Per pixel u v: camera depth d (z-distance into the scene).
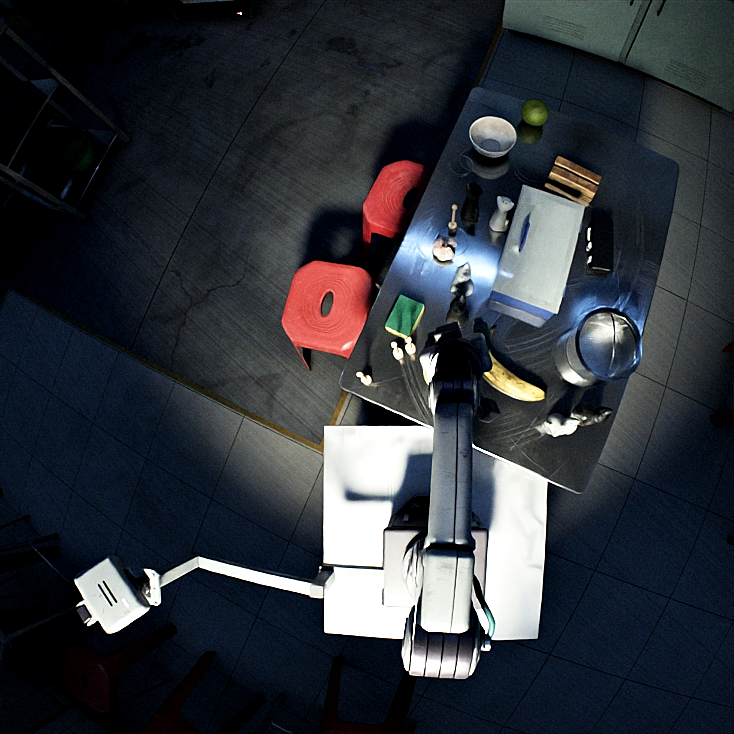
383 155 1.788
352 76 1.883
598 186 0.859
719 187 1.443
